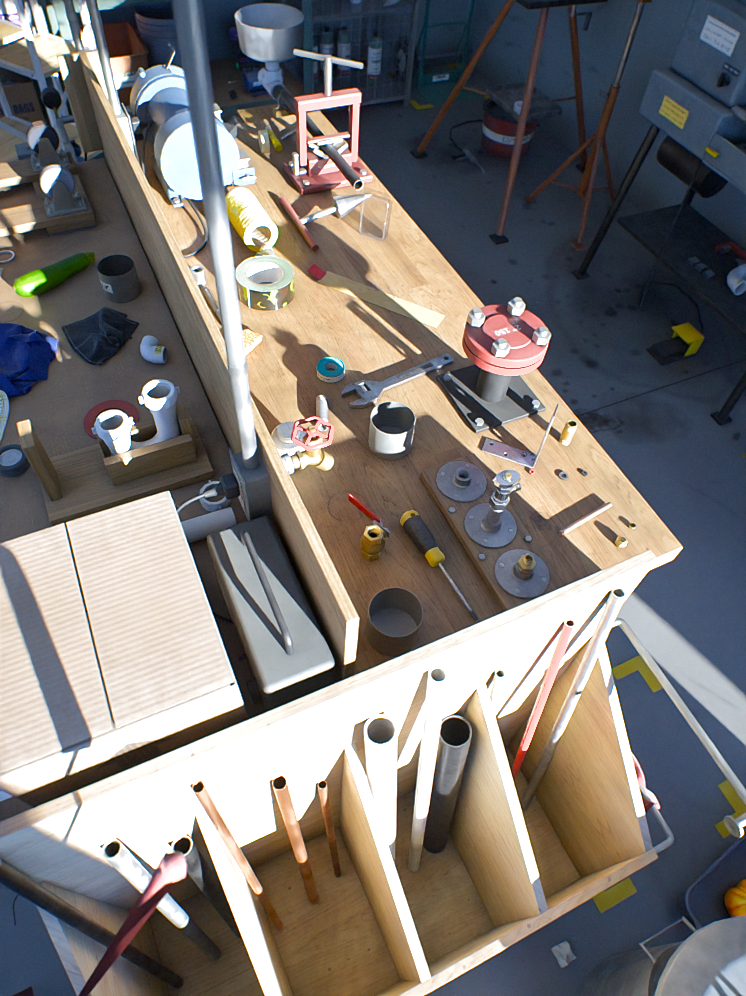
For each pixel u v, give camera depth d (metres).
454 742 1.265
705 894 1.607
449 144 3.670
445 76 4.073
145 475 1.185
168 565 0.859
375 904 1.408
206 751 0.800
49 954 1.480
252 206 1.532
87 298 1.485
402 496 1.182
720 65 2.178
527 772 1.690
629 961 1.343
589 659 1.133
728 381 2.693
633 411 2.563
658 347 2.725
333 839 1.360
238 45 3.674
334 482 1.191
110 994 1.036
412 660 0.881
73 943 0.960
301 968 1.455
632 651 1.990
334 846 1.393
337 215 1.655
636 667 1.959
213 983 1.429
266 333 1.405
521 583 1.066
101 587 0.837
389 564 1.101
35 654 0.783
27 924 1.510
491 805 1.253
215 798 0.970
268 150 1.809
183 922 1.196
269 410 1.281
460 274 2.994
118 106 1.515
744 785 1.780
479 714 1.154
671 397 2.620
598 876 1.327
